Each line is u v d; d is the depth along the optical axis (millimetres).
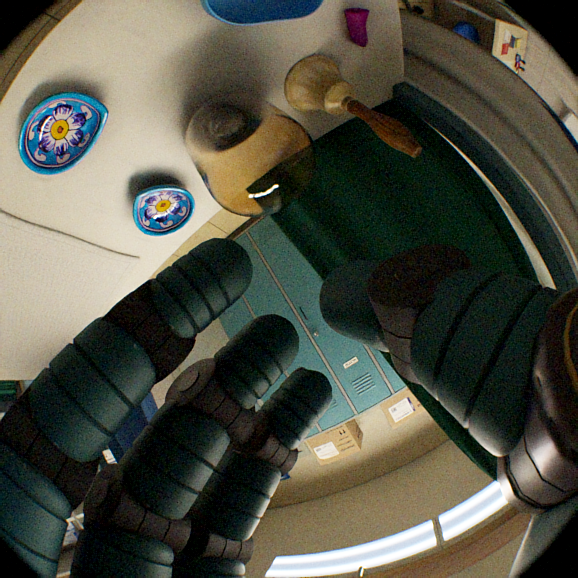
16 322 205
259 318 94
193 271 69
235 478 70
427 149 260
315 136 282
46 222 159
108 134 140
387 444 1695
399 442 1658
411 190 265
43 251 178
